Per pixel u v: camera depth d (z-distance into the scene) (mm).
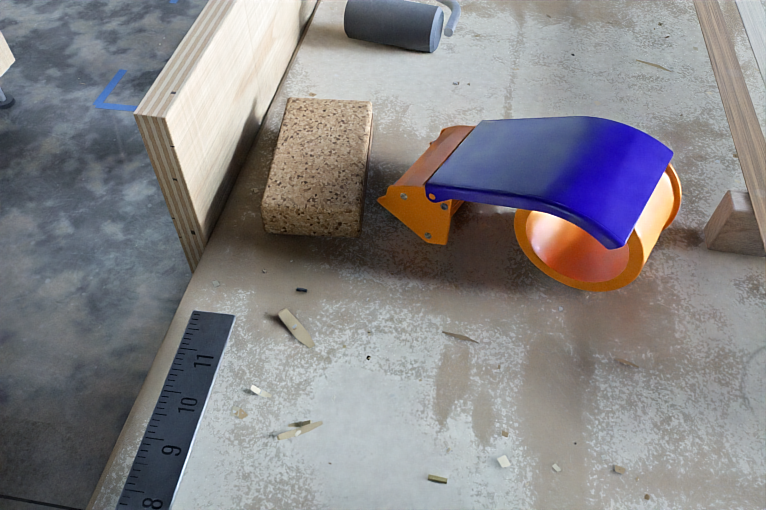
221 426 321
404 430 321
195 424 310
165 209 1535
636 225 320
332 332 358
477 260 393
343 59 531
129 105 1791
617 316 368
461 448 315
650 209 331
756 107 496
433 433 320
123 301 1360
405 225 411
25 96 1813
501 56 536
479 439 319
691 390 338
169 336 355
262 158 451
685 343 356
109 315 1336
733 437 321
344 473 307
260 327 360
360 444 316
